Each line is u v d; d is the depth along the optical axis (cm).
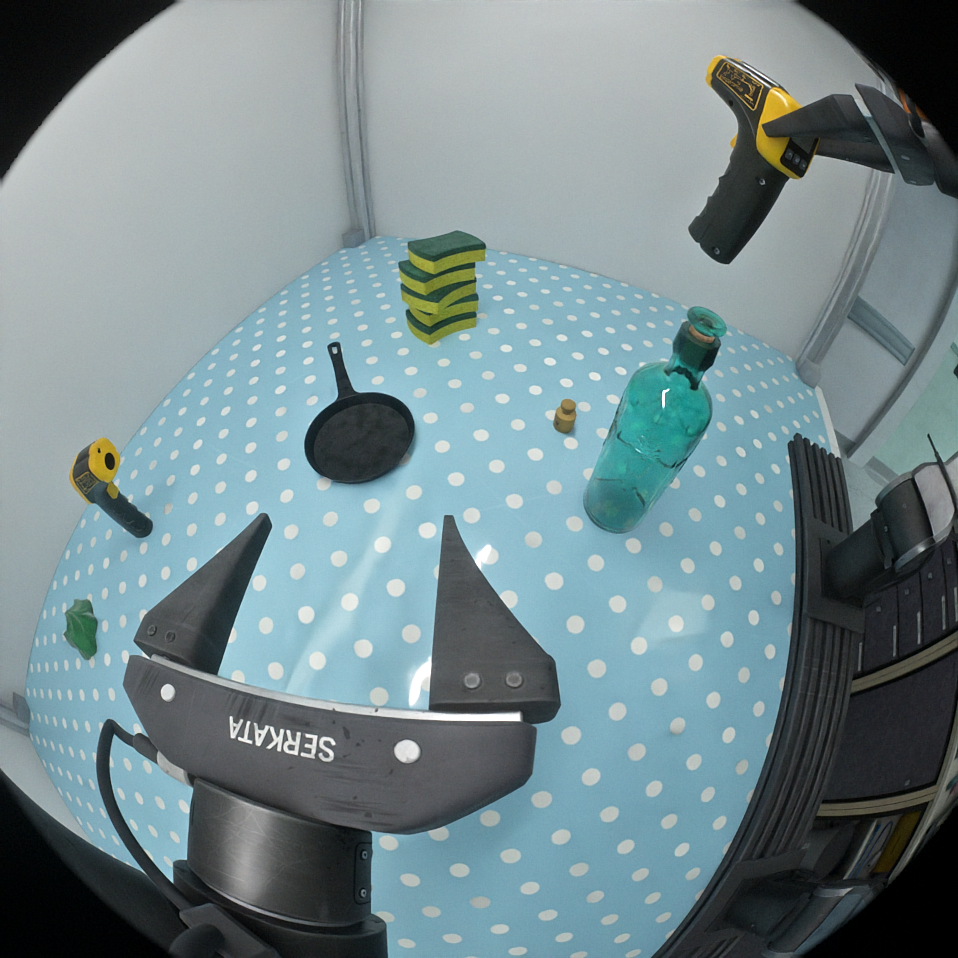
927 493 16.7
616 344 54.0
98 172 13.0
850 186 23.9
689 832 19.7
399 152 57.3
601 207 55.4
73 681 20.4
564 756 25.5
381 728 7.2
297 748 6.4
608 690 28.7
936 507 15.4
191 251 39.5
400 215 71.0
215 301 49.7
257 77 24.8
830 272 40.3
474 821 22.0
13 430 17.2
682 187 45.2
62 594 26.6
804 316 50.5
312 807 5.3
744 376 52.8
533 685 8.7
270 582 32.8
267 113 33.6
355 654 29.8
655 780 23.5
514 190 58.7
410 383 47.6
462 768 6.5
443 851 20.1
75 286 21.3
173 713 6.2
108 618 27.2
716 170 39.2
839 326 44.1
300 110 38.9
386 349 51.5
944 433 100.1
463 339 52.9
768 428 46.5
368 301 59.1
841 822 41.1
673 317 60.5
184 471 39.4
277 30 17.0
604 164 48.0
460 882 18.2
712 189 42.6
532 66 34.7
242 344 53.6
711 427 45.7
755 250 47.1
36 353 18.5
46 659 19.8
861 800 31.2
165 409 45.6
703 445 43.8
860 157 5.8
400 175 62.2
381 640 30.7
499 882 18.2
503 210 63.2
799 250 41.5
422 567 34.6
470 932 14.1
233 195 40.5
